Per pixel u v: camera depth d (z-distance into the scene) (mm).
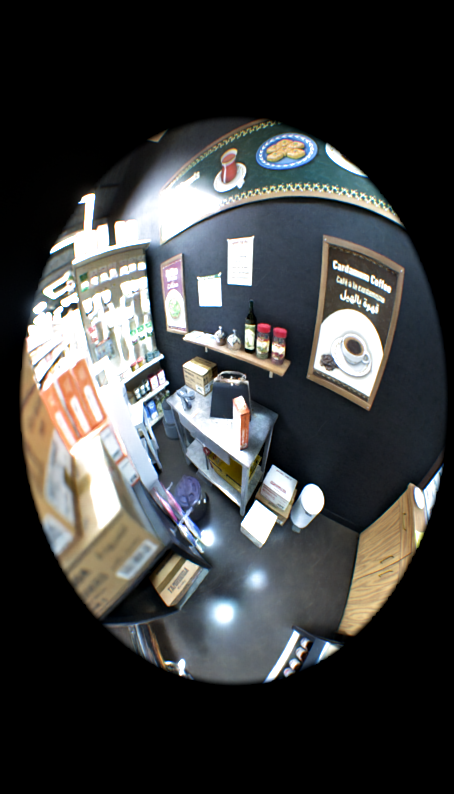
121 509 208
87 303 896
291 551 1071
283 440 1266
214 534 1236
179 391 1330
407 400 449
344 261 480
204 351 1472
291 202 489
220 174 564
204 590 853
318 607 625
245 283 916
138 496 460
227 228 786
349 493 962
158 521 410
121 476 372
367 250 359
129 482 468
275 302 852
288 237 612
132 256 1235
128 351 1664
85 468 234
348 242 411
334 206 364
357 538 938
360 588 474
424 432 365
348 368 696
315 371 855
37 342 878
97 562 143
